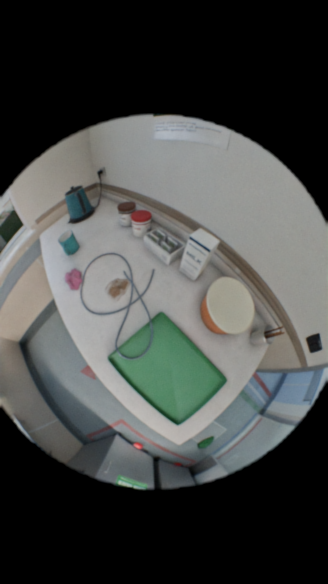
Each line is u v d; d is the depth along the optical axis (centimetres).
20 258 57.5
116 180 51.1
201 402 30.8
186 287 44.8
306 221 8.2
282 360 39.3
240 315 32.4
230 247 37.7
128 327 39.4
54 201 52.0
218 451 64.6
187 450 72.6
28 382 72.5
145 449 74.3
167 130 10.8
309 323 19.8
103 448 47.6
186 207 39.8
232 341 38.4
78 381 103.8
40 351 109.5
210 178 23.2
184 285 45.0
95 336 37.8
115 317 40.3
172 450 73.8
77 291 43.0
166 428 27.4
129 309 41.4
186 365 35.5
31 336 114.4
